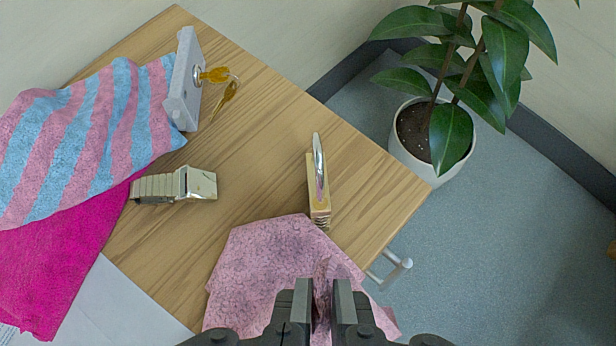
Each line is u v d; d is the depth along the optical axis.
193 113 0.346
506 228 0.834
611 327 0.703
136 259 0.301
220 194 0.327
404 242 0.830
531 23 0.430
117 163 0.299
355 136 0.350
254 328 0.181
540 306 0.745
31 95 0.264
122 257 0.302
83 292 0.287
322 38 0.808
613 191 0.795
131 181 0.320
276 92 0.377
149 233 0.312
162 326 0.275
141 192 0.302
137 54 0.413
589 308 0.731
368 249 0.301
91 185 0.281
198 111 0.364
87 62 0.411
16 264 0.262
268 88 0.379
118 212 0.311
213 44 0.413
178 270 0.297
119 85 0.334
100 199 0.303
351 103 1.008
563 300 0.746
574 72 0.700
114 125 0.322
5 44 0.309
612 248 0.765
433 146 0.578
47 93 0.311
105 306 0.282
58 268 0.263
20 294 0.243
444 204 0.868
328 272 0.139
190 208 0.322
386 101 1.009
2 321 0.261
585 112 0.742
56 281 0.259
